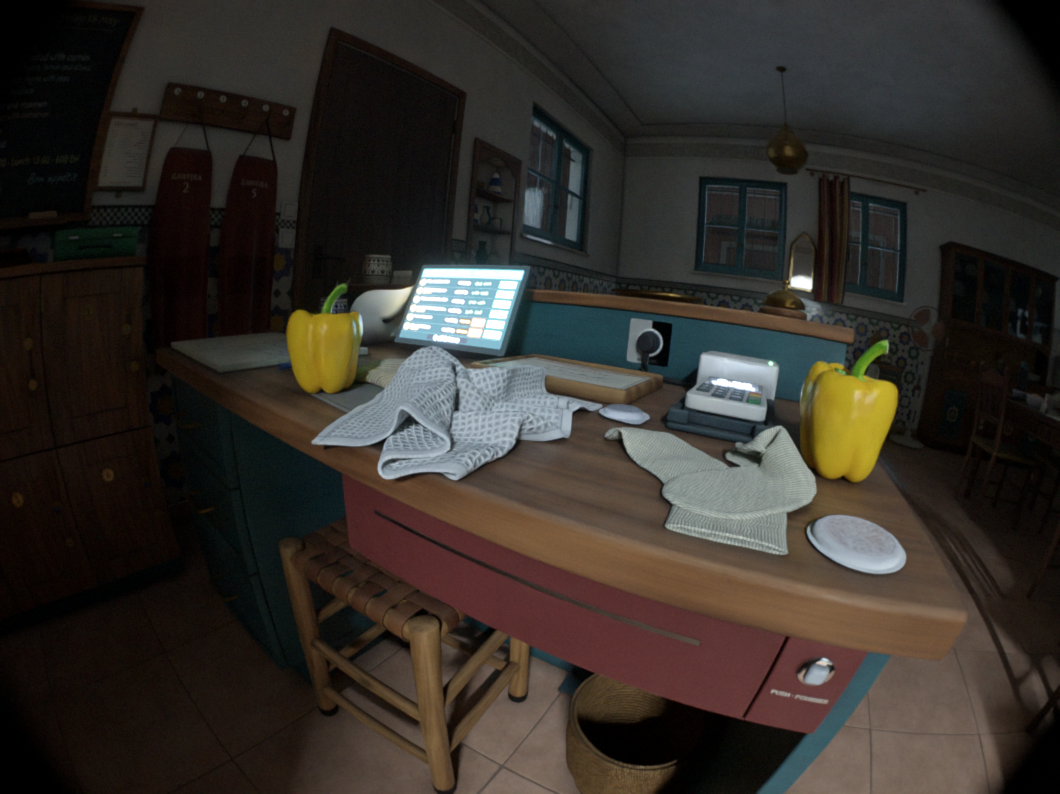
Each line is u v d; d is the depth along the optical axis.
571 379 0.578
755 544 0.207
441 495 0.279
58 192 0.658
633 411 0.446
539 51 2.721
